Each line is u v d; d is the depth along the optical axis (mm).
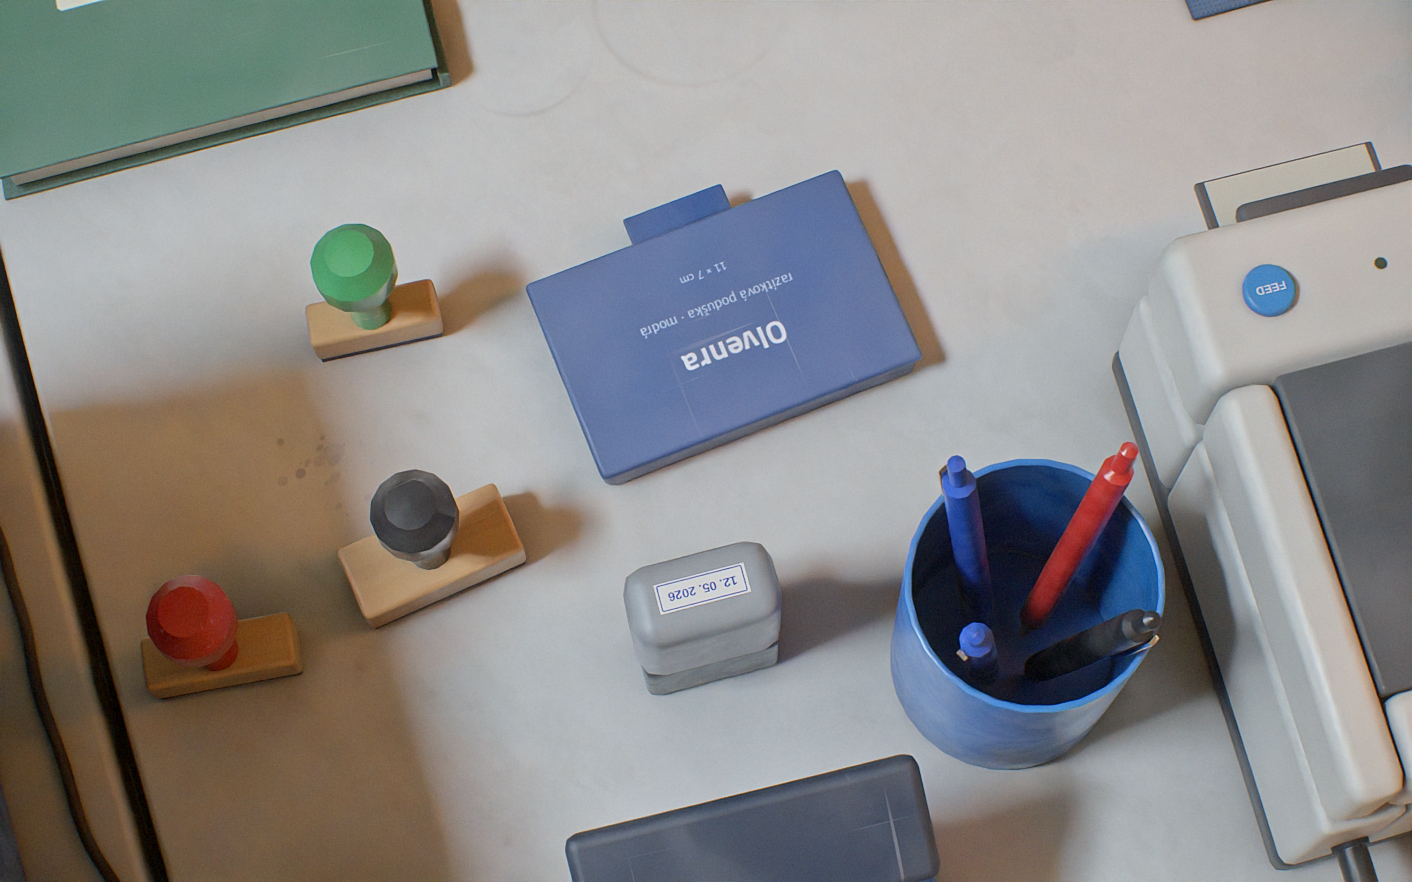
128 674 813
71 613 820
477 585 820
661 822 705
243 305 851
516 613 817
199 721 808
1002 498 759
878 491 827
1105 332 842
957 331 843
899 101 869
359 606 818
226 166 867
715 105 870
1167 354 755
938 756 799
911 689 768
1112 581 778
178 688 796
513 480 830
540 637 814
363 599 799
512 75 875
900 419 834
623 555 822
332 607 818
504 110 871
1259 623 732
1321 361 722
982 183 859
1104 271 849
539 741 804
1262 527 702
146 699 810
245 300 852
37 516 830
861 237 837
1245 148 862
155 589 821
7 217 863
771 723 804
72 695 811
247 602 819
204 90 855
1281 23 876
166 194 864
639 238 840
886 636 812
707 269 834
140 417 840
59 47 862
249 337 848
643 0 883
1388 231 731
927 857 711
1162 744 799
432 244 857
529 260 854
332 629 816
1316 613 690
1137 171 860
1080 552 734
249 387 842
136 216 862
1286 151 861
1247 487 706
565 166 864
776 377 822
